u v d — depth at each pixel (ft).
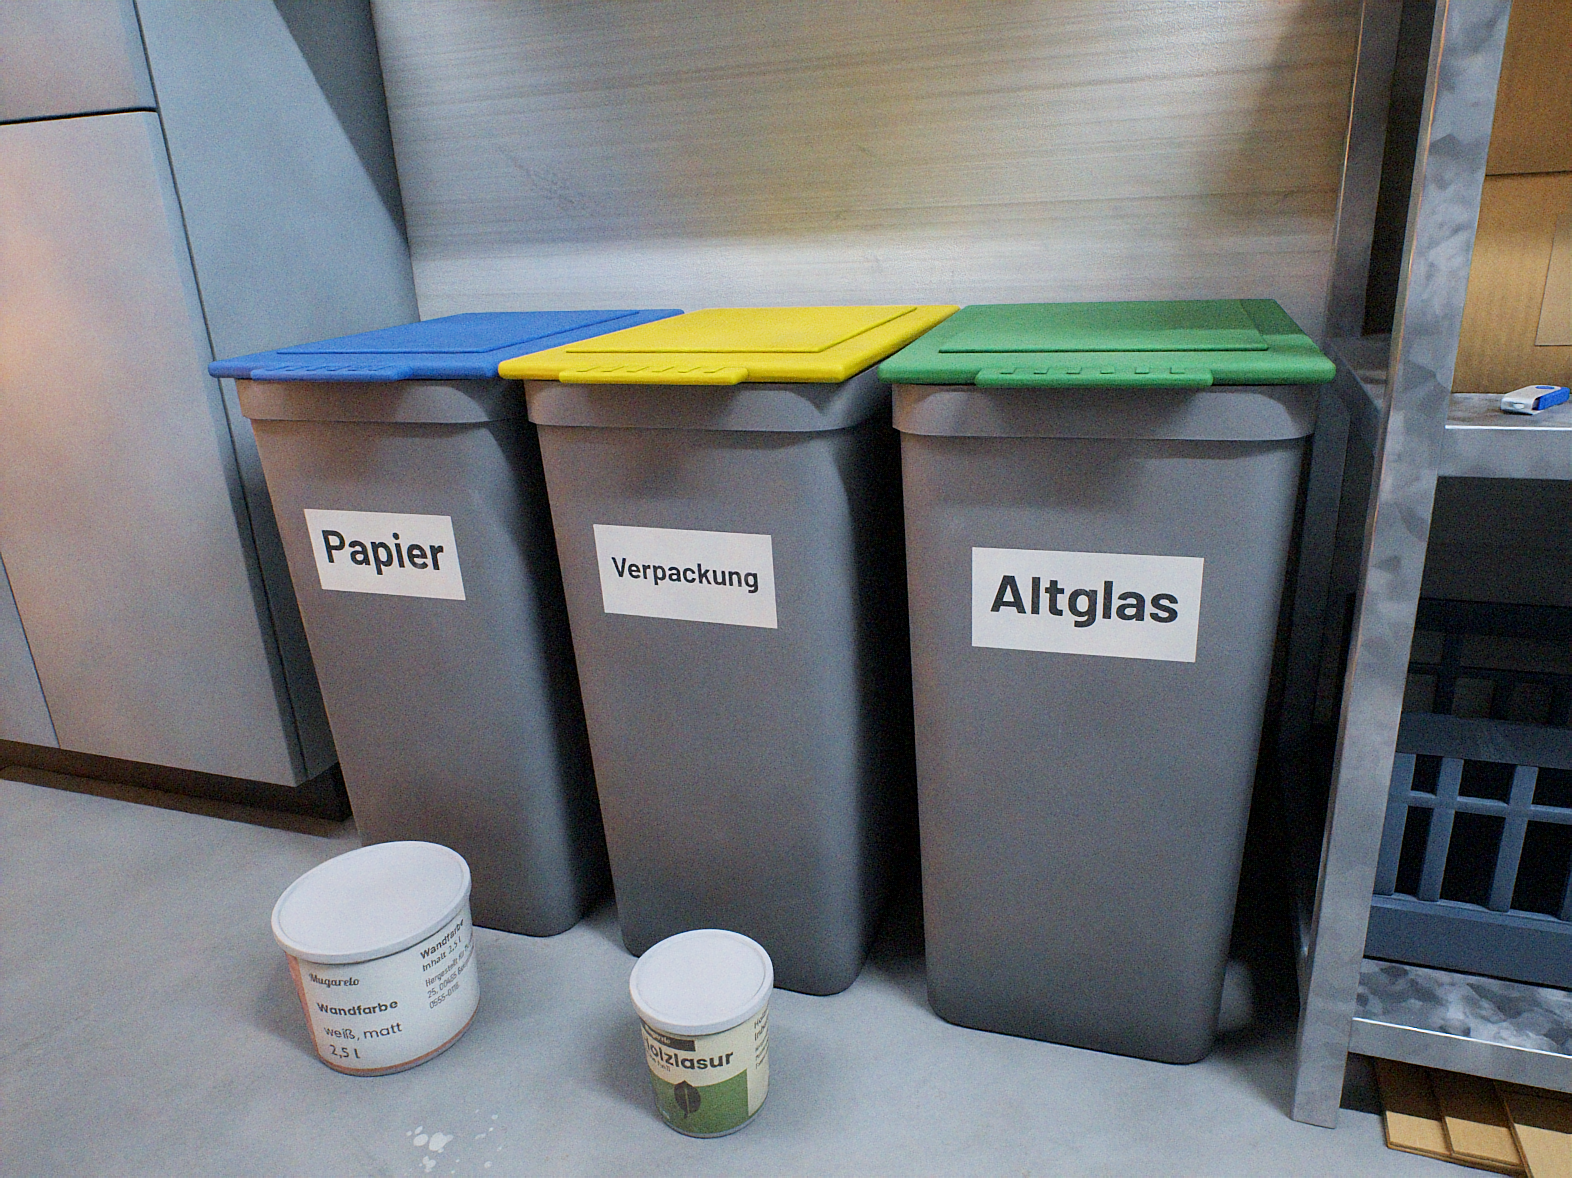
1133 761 2.572
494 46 3.908
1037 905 2.798
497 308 4.261
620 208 3.954
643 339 2.911
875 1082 2.855
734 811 3.019
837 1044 2.989
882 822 3.294
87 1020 3.231
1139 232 3.408
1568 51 2.072
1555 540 3.308
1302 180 3.215
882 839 3.317
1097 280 3.496
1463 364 2.321
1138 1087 2.796
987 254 3.582
